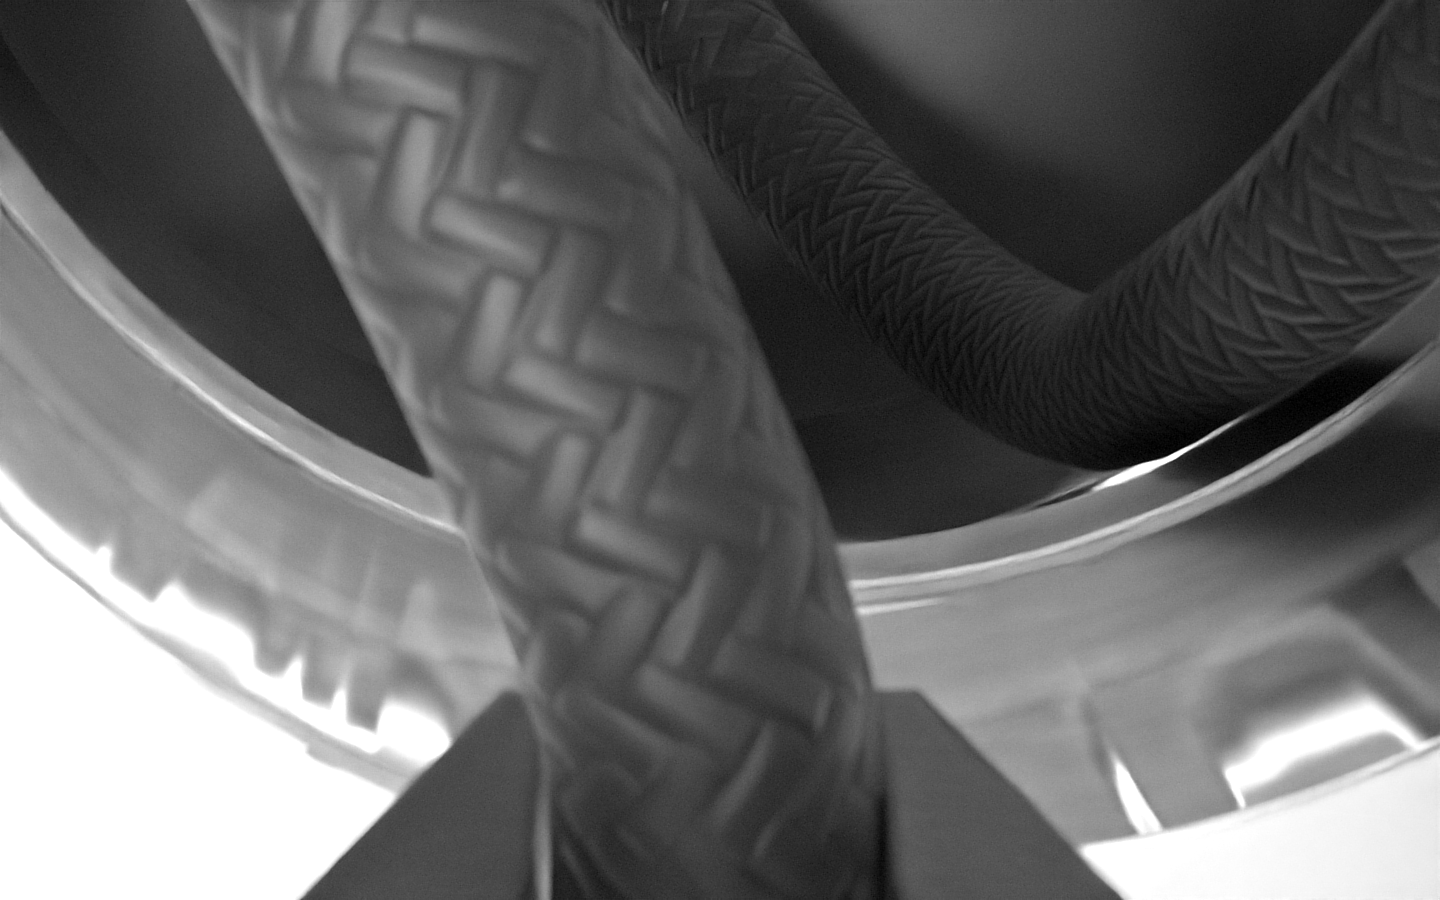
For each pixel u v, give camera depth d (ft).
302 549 0.572
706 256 0.362
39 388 0.545
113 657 1.013
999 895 0.357
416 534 0.620
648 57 0.894
